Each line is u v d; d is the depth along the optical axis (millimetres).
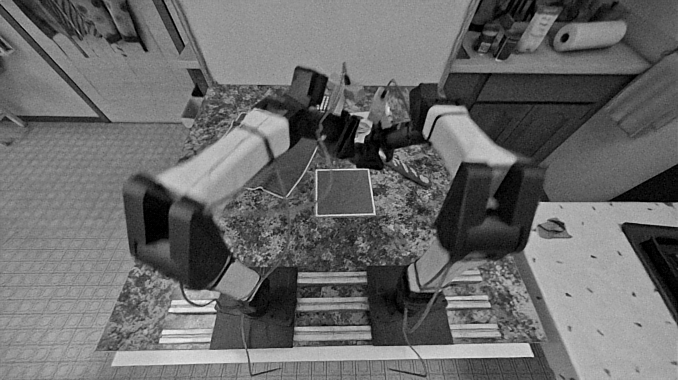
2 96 2033
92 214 1756
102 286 1498
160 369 1284
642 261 864
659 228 933
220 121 1046
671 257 862
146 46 1706
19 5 1439
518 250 313
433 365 1316
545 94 1373
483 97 1384
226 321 608
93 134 2175
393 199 853
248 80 1171
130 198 258
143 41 1680
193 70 1262
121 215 1756
